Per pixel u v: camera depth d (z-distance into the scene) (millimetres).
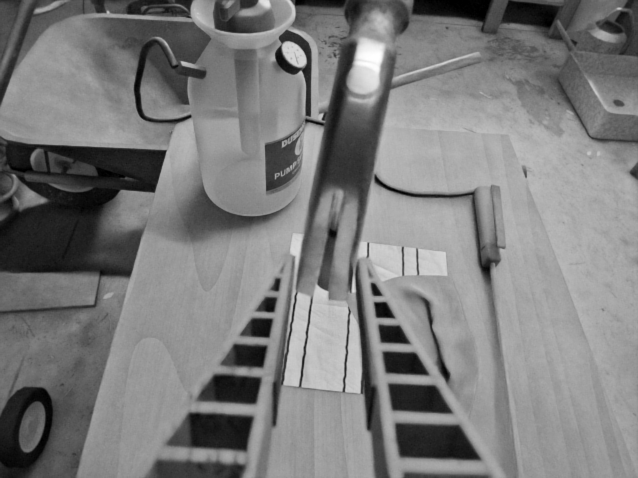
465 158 931
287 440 579
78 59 1479
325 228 159
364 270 167
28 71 1321
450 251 783
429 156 926
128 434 568
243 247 755
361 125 153
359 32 172
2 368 1357
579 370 667
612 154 2198
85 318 1477
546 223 1887
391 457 91
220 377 113
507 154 950
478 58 1613
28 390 1163
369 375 118
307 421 595
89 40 1519
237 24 566
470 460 96
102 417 578
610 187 2053
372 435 114
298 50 621
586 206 1966
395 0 174
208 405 102
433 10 2951
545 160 2129
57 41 1446
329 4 2888
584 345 693
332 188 155
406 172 893
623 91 2478
